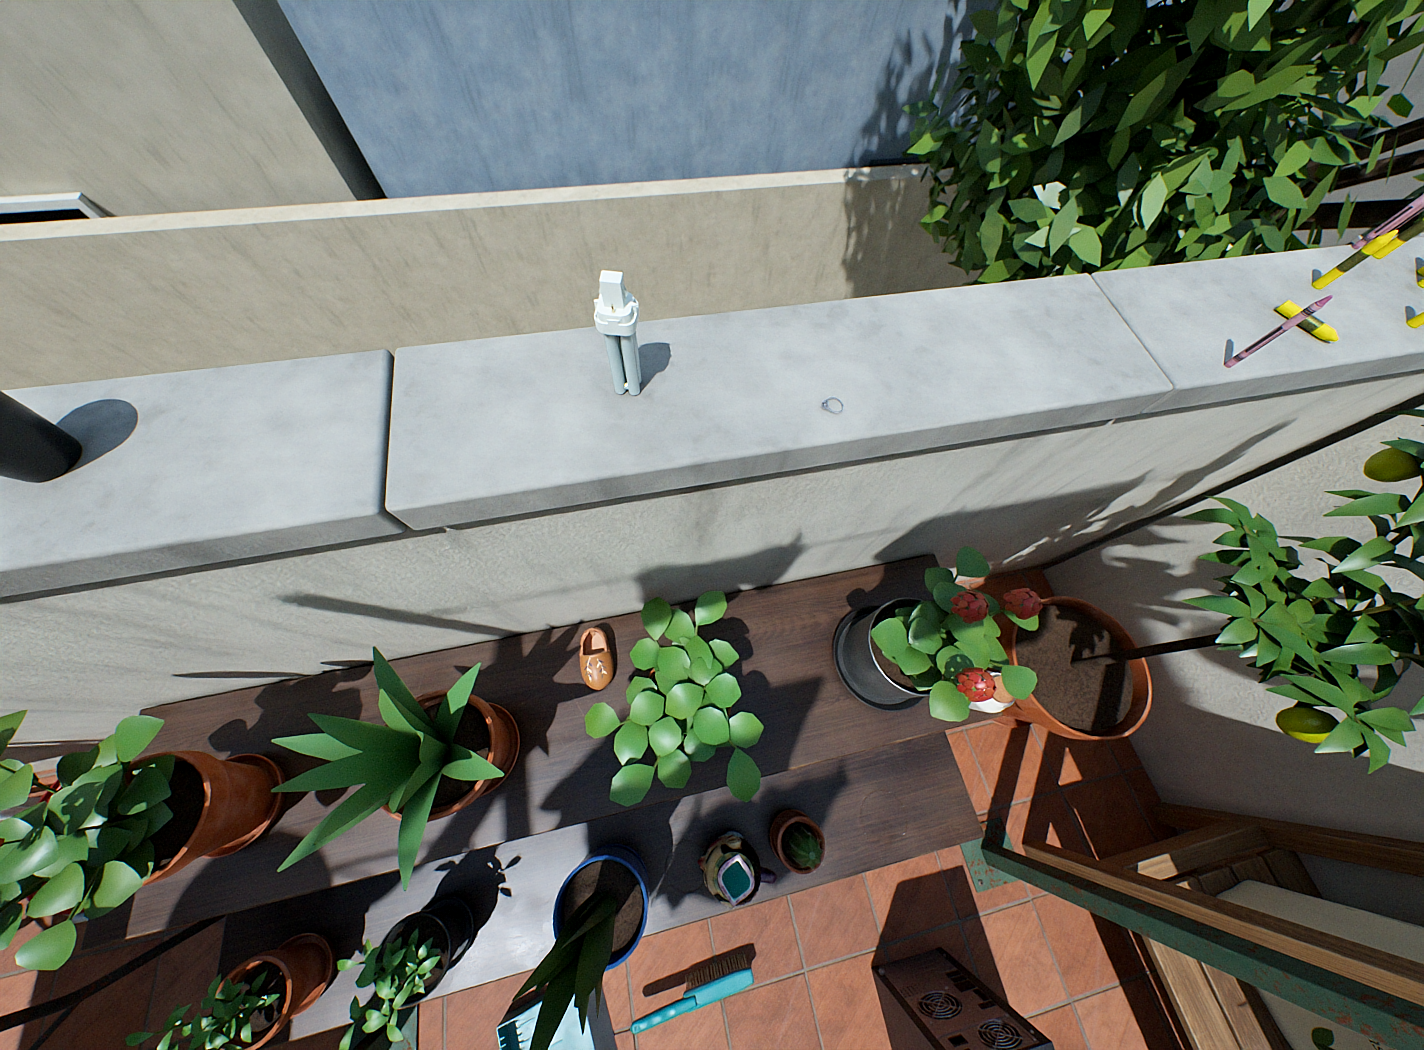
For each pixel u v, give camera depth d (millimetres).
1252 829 1000
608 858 830
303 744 577
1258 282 571
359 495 386
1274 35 1127
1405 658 629
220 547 381
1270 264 587
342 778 542
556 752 817
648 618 730
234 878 721
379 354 445
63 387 410
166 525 366
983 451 582
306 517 376
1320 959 632
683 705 680
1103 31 946
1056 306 531
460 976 872
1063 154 1285
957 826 1021
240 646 649
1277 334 465
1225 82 951
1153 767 1256
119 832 574
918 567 1002
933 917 1117
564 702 851
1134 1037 1051
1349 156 1154
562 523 515
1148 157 1247
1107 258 1426
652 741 667
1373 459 617
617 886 833
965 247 1580
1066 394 478
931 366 483
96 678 643
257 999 729
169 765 623
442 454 406
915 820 1021
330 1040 970
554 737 827
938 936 1104
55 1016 959
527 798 787
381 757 594
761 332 487
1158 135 1122
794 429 440
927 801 1037
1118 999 1077
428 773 594
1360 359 529
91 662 588
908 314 511
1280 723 649
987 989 917
